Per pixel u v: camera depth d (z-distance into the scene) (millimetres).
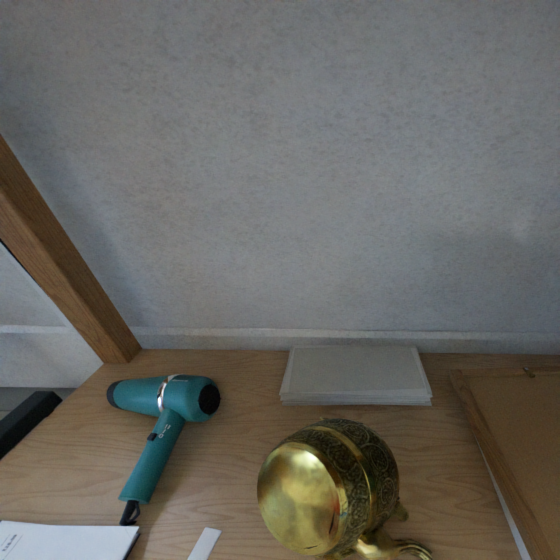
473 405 473
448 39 357
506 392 504
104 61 375
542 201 481
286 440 284
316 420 494
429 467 428
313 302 625
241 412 507
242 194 481
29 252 442
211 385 463
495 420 457
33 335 687
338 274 579
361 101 398
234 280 592
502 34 354
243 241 536
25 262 453
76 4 342
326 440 271
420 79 382
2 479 409
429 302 621
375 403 518
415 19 346
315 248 543
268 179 465
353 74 380
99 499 388
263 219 508
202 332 676
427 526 365
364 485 258
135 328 675
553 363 617
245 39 360
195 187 475
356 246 539
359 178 462
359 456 271
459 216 499
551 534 330
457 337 673
